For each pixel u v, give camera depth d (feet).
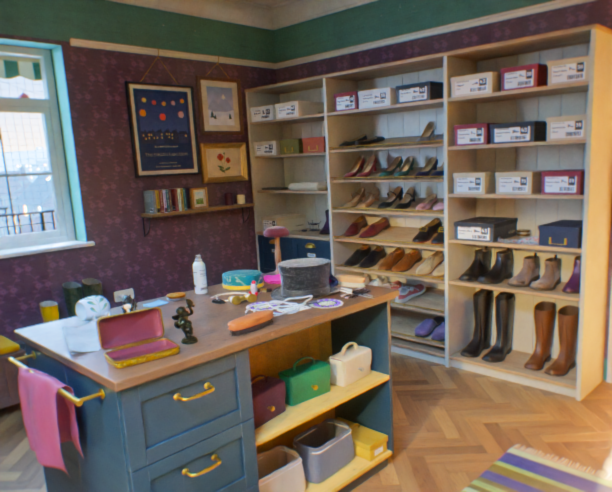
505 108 10.668
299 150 13.205
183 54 12.778
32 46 10.896
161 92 12.508
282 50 14.604
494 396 9.850
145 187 12.490
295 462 6.601
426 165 11.519
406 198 12.027
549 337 10.520
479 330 11.323
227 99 13.812
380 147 11.550
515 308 11.226
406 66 11.125
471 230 10.426
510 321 11.034
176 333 5.710
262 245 14.657
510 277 10.924
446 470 7.603
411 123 12.160
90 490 5.430
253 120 14.061
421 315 12.765
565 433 8.461
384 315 7.301
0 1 10.087
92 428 5.113
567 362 10.116
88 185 11.559
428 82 10.470
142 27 12.083
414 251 12.316
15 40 10.343
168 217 12.981
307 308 6.454
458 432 8.629
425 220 12.337
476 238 10.386
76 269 11.545
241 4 13.431
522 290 9.935
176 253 13.228
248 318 5.653
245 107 14.282
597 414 9.022
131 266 12.427
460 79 10.024
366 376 7.414
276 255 8.195
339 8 13.038
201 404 5.198
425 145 10.800
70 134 11.287
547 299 10.740
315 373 6.750
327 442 6.971
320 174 14.282
